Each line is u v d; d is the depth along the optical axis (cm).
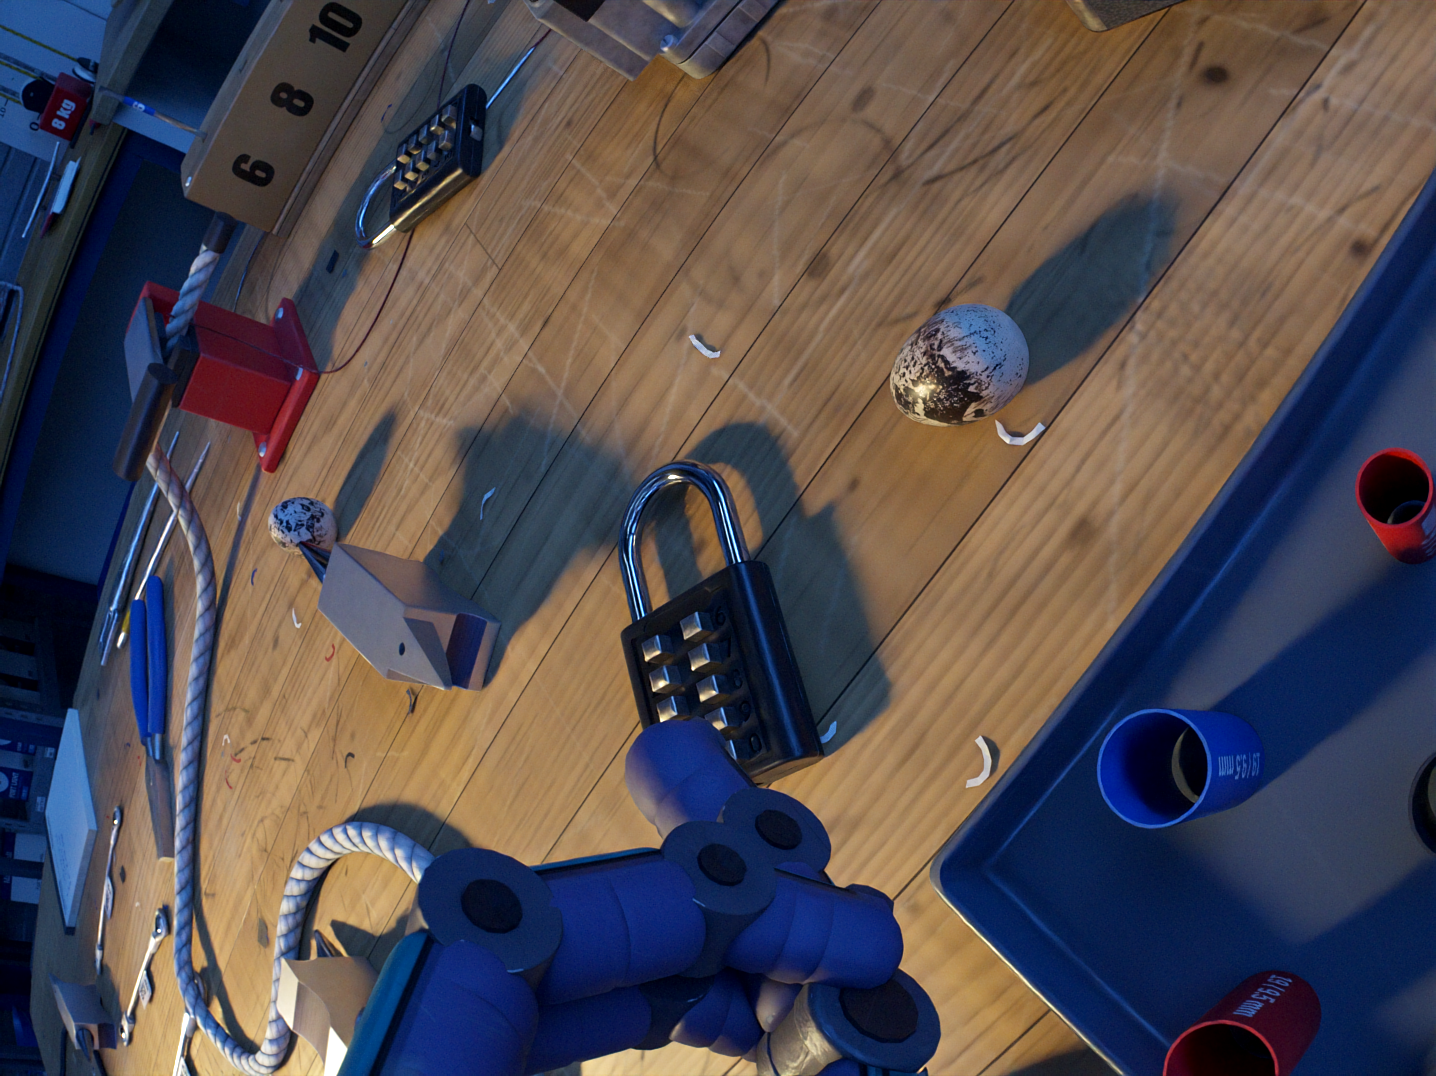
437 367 38.3
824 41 31.2
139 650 51.7
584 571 31.2
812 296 28.9
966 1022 21.9
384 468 38.9
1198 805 16.4
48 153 160.8
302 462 43.5
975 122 27.5
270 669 41.7
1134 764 18.8
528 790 30.6
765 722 24.8
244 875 40.5
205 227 202.1
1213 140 23.8
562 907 7.3
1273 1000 16.5
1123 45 25.7
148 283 40.3
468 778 32.2
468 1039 5.8
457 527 35.2
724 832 9.0
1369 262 21.3
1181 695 21.1
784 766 24.6
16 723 166.6
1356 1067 17.2
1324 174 22.2
